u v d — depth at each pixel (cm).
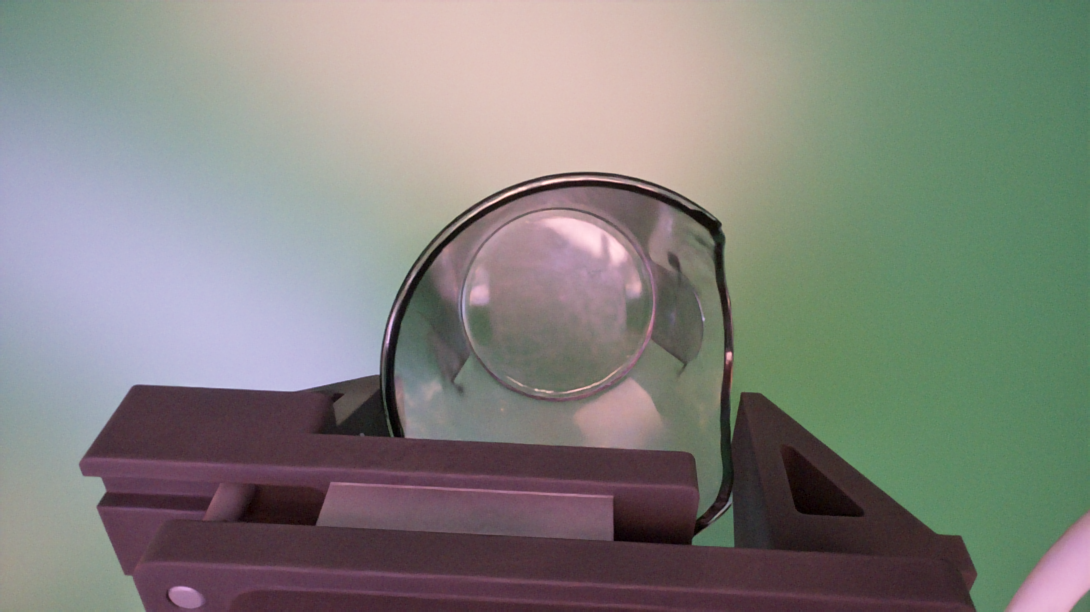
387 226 25.1
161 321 25.2
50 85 24.0
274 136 24.6
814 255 26.0
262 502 12.9
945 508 27.4
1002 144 25.8
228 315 25.3
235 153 24.6
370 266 25.3
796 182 25.6
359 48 24.3
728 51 24.9
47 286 24.9
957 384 26.8
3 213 24.5
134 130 24.3
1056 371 26.9
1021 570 27.9
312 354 25.6
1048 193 26.1
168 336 25.3
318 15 24.2
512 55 24.6
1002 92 25.5
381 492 12.1
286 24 24.1
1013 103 25.6
